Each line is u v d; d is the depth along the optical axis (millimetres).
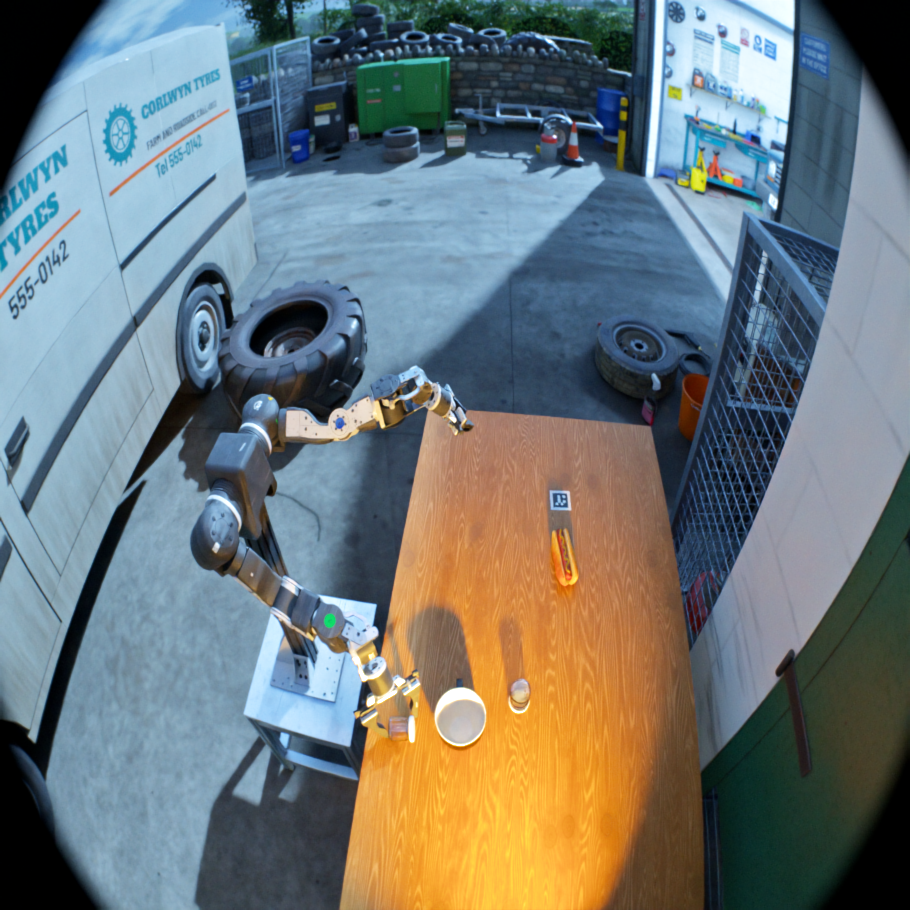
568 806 954
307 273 4401
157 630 2066
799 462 858
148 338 2394
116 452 2138
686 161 6799
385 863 877
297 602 1042
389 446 2889
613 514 1485
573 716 1095
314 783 1690
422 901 823
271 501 2631
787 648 843
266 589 1027
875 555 558
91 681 1805
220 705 1863
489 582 1348
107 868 1202
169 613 2138
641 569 1353
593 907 791
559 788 983
